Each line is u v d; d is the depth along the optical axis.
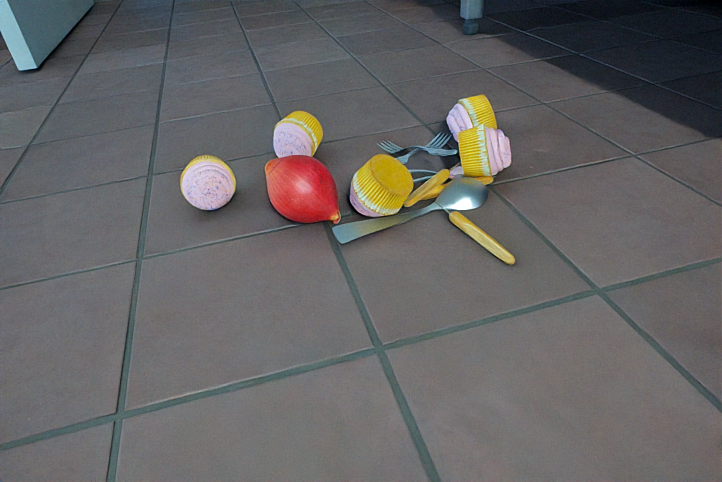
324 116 0.806
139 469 0.329
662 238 0.485
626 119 0.713
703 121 0.689
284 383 0.378
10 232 0.587
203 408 0.364
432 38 1.148
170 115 0.865
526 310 0.423
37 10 1.258
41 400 0.381
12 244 0.565
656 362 0.367
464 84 0.880
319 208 0.520
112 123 0.856
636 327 0.398
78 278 0.504
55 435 0.357
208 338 0.422
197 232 0.556
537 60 0.965
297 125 0.637
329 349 0.402
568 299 0.429
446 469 0.313
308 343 0.409
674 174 0.581
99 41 1.390
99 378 0.395
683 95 0.772
